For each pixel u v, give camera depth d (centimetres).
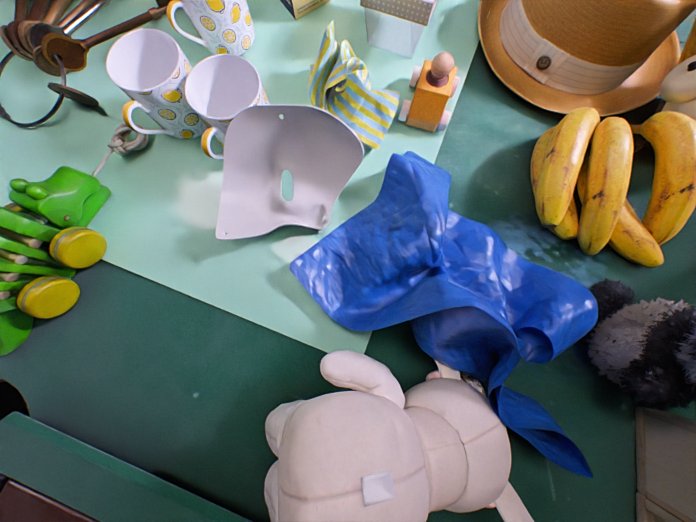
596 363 28.5
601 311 30.8
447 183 31.6
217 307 32.6
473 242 32.1
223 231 30.3
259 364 31.5
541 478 29.4
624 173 27.4
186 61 29.8
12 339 30.5
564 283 28.3
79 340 32.0
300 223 32.3
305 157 31.1
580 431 30.2
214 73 30.1
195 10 32.1
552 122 36.9
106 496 25.4
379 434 18.3
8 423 26.5
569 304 26.6
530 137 36.5
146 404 30.7
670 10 28.0
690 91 28.1
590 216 29.8
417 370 31.3
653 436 28.3
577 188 34.6
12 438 26.3
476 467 21.1
